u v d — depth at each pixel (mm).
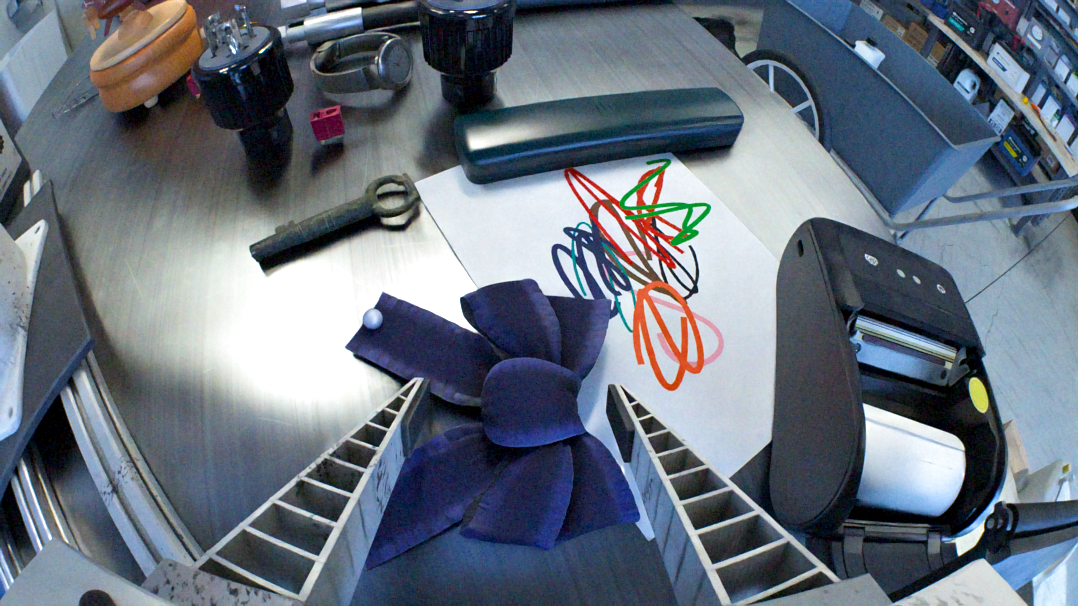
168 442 136
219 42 173
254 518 69
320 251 187
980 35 1506
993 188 1859
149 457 131
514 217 202
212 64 165
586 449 135
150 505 108
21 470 94
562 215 205
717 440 155
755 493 145
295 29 268
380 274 183
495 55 216
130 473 111
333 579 65
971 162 1027
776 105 275
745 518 78
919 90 1199
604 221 205
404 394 138
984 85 2722
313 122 207
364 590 121
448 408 156
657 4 347
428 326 164
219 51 172
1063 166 1171
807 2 1273
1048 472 627
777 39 1258
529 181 215
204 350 158
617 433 133
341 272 182
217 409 146
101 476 106
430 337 161
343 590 68
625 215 207
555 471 124
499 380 137
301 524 75
